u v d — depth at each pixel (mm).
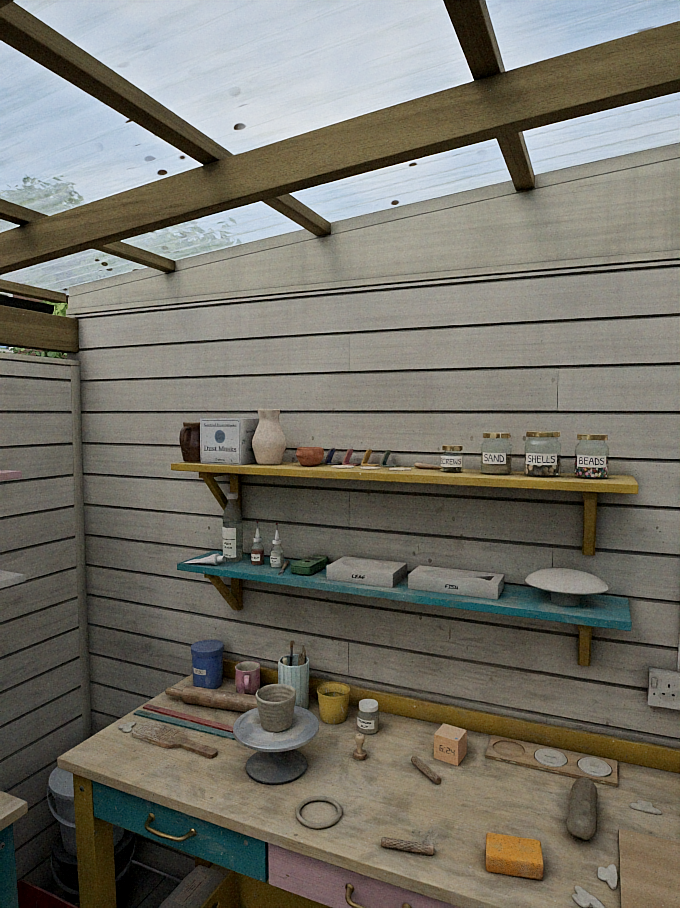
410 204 1695
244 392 1950
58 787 1986
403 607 1768
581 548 1555
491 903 1074
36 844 2115
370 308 1751
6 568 1987
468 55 975
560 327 1538
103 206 1411
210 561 1822
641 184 1447
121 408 2174
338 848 1218
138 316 2114
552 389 1556
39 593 2111
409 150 1097
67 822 1957
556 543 1577
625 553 1509
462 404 1657
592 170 1494
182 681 1996
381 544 1784
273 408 1908
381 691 1804
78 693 2284
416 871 1154
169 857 2224
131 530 2191
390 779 1457
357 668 1843
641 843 1207
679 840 1229
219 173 1270
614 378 1493
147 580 2175
